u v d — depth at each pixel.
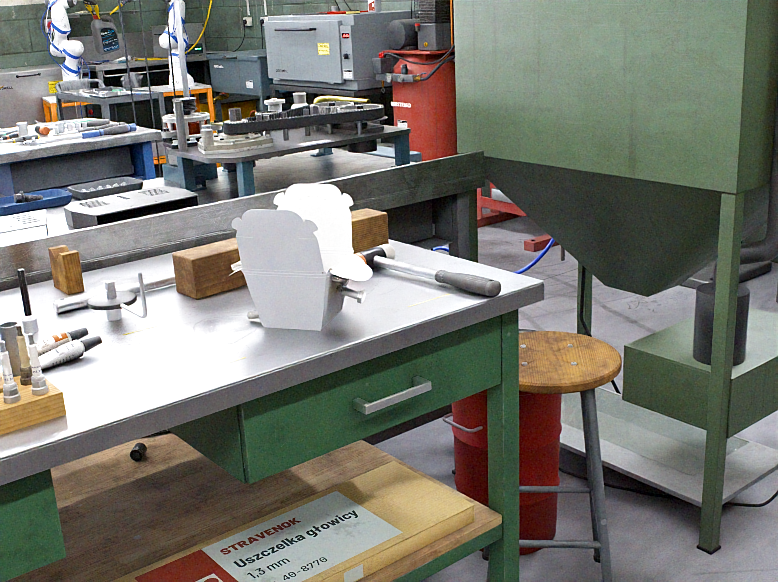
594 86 2.204
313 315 1.385
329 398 1.375
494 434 1.656
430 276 1.578
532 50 2.327
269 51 6.347
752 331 2.398
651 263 2.364
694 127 2.021
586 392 1.892
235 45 7.836
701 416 2.217
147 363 1.303
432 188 2.314
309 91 6.096
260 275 1.377
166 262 1.795
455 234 2.453
